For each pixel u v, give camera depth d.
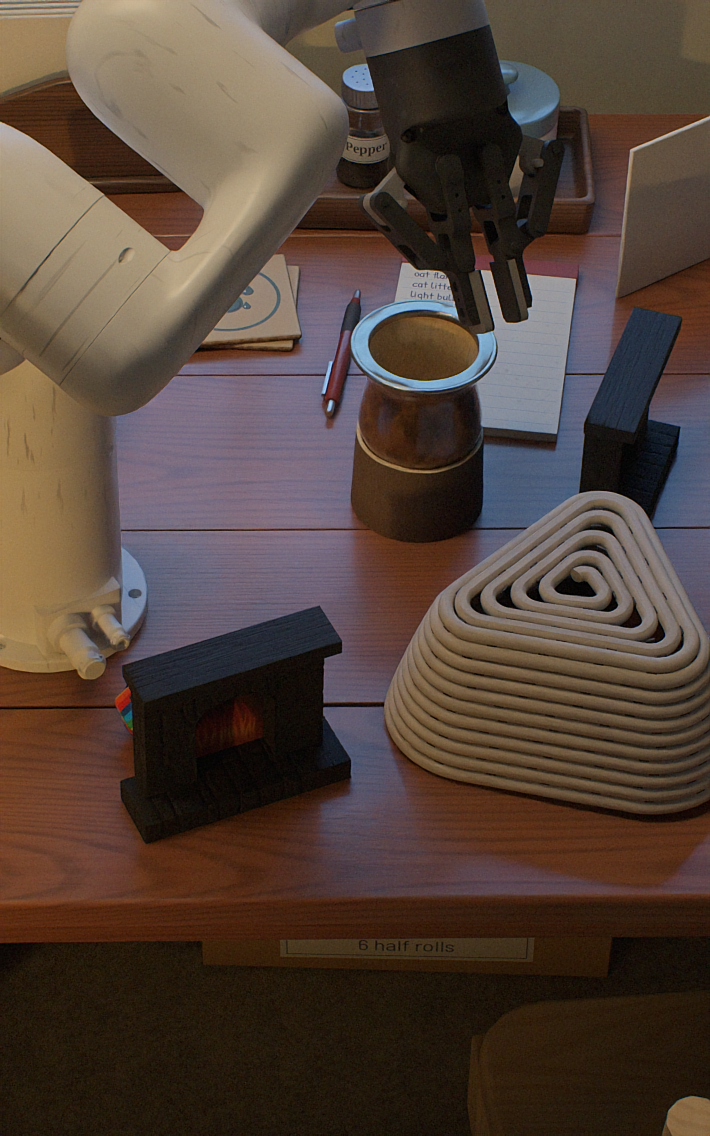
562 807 1.789
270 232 1.418
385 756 1.817
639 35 2.370
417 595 1.921
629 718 1.752
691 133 2.090
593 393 2.073
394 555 1.948
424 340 1.936
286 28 1.504
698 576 1.940
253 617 1.903
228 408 2.053
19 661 1.856
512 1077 2.015
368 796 1.793
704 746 1.766
